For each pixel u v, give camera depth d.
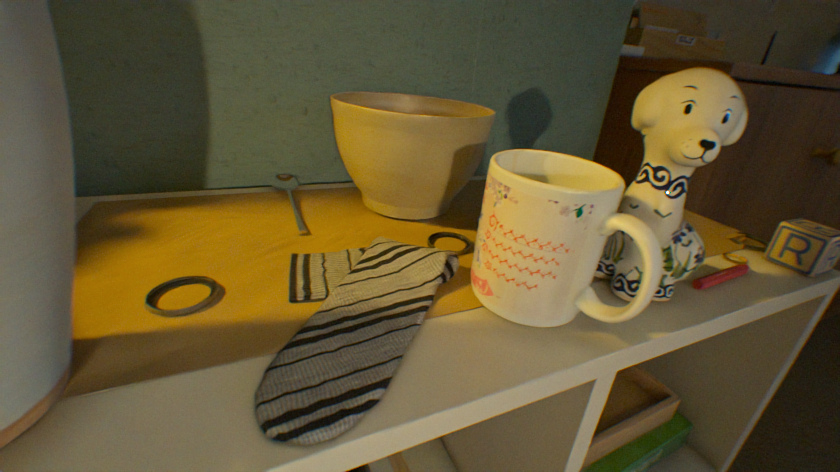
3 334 0.130
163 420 0.165
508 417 0.330
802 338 0.381
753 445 0.904
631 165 0.661
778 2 1.151
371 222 0.369
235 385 0.184
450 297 0.266
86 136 0.363
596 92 0.605
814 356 1.228
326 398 0.177
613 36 0.575
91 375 0.181
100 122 0.363
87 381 0.178
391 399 0.185
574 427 0.258
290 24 0.396
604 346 0.234
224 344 0.207
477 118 0.328
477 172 0.570
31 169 0.124
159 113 0.380
